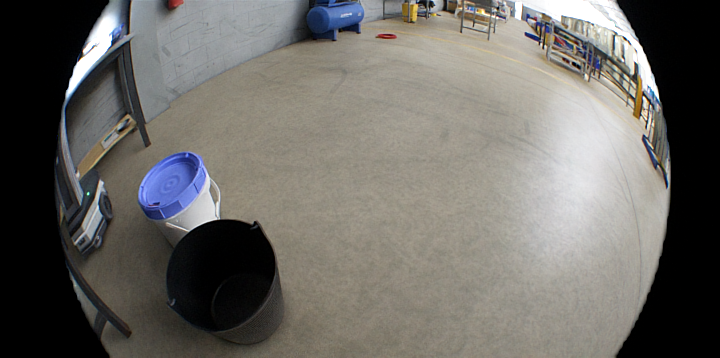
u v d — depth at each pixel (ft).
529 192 3.534
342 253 2.863
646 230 2.431
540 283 2.390
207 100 6.186
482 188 3.614
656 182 3.611
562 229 2.945
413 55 8.623
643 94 7.279
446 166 3.982
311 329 2.190
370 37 10.890
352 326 2.230
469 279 2.563
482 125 4.981
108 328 1.359
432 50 9.411
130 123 4.307
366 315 2.318
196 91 6.888
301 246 2.920
